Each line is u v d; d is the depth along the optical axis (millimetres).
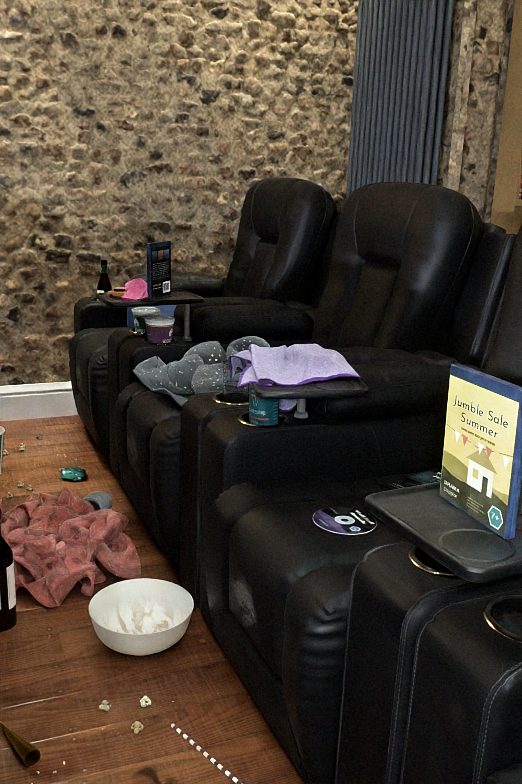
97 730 1486
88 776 1370
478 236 2059
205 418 1748
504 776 824
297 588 1235
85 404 2909
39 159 3099
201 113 3303
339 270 2436
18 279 3192
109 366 2625
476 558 811
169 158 3303
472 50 2903
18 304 3221
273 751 1451
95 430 2734
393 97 3154
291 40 3368
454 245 2018
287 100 3430
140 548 2222
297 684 1199
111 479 2712
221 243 3493
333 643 1171
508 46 3000
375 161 3311
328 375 1518
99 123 3148
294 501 1538
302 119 3487
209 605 1628
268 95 3394
